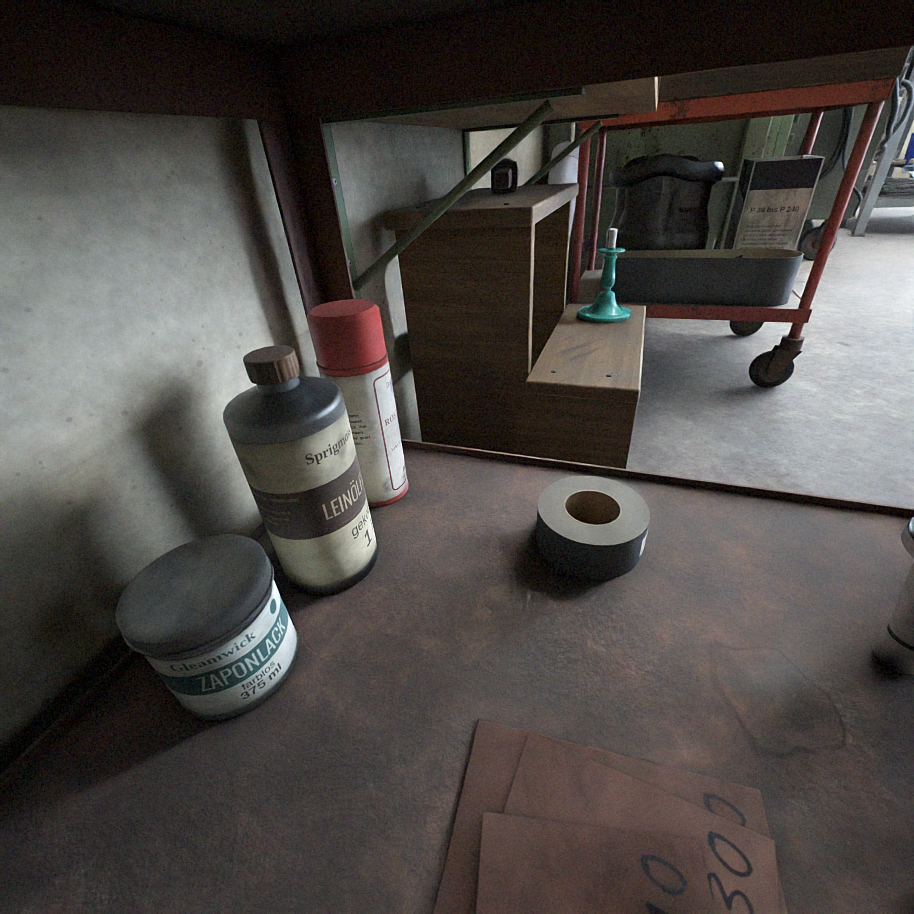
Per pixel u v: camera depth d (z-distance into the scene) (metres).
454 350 0.716
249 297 0.450
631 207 1.132
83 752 0.293
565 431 0.728
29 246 0.283
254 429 0.296
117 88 0.282
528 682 0.312
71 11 0.256
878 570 0.372
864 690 0.293
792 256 1.012
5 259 0.273
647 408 1.040
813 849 0.230
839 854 0.228
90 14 0.264
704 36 0.298
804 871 0.223
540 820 0.242
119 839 0.252
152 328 0.363
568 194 0.769
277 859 0.241
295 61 0.386
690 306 1.041
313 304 0.490
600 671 0.315
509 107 0.544
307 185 0.445
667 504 0.456
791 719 0.282
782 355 1.028
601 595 0.369
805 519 0.426
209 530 0.443
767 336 1.362
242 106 0.368
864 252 2.186
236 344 0.443
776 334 1.371
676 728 0.282
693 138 1.420
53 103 0.254
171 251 0.369
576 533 0.373
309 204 0.455
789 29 0.284
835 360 1.190
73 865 0.244
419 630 0.352
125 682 0.332
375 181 0.628
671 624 0.342
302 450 0.309
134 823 0.258
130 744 0.295
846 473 0.798
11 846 0.253
